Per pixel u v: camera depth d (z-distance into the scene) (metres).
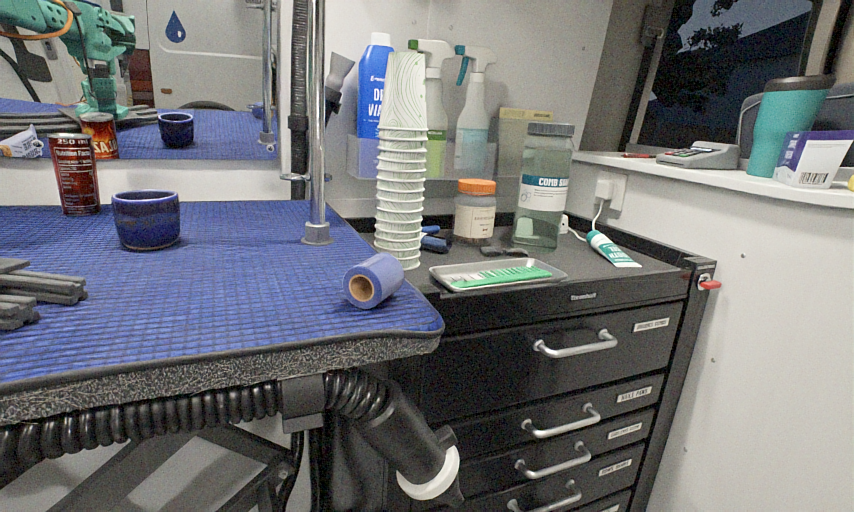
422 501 0.692
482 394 0.674
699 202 0.853
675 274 0.772
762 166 0.832
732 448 0.817
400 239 0.727
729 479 0.827
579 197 1.144
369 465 0.731
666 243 0.925
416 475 0.445
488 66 0.986
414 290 0.487
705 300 0.825
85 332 0.355
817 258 0.684
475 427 0.689
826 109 0.850
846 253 0.658
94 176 0.686
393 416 0.411
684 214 0.884
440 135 0.916
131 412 0.335
